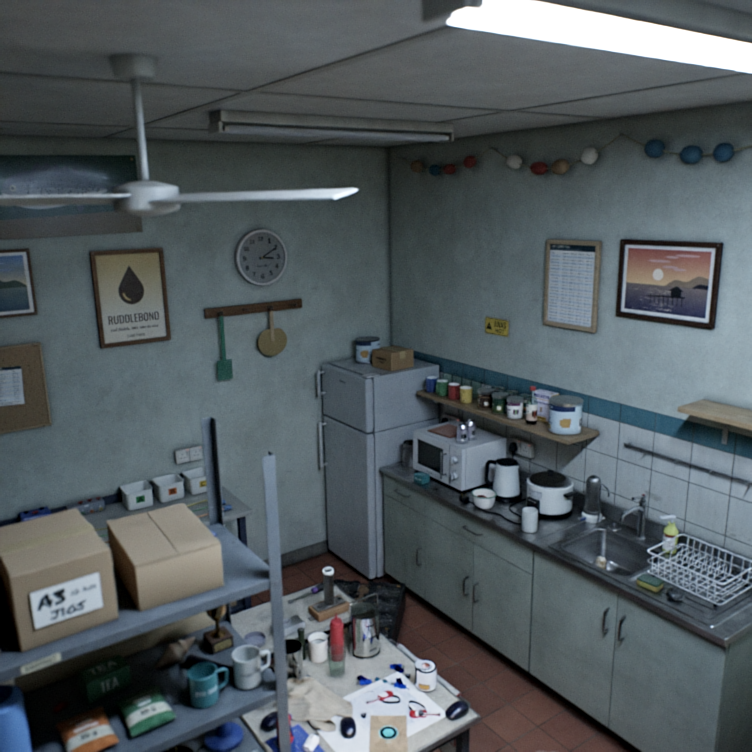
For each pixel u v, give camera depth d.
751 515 3.125
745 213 2.946
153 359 4.219
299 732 2.443
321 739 2.413
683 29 1.415
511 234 4.049
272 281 4.524
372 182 4.852
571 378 3.848
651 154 3.172
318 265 4.736
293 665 2.688
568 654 3.448
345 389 4.643
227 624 2.292
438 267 4.625
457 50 1.787
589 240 3.612
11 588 1.558
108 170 3.871
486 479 4.100
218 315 4.382
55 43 1.623
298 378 4.815
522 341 4.106
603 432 3.725
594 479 3.676
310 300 4.752
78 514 1.864
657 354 3.389
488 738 3.395
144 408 4.245
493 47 1.760
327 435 4.941
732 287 3.039
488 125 3.613
